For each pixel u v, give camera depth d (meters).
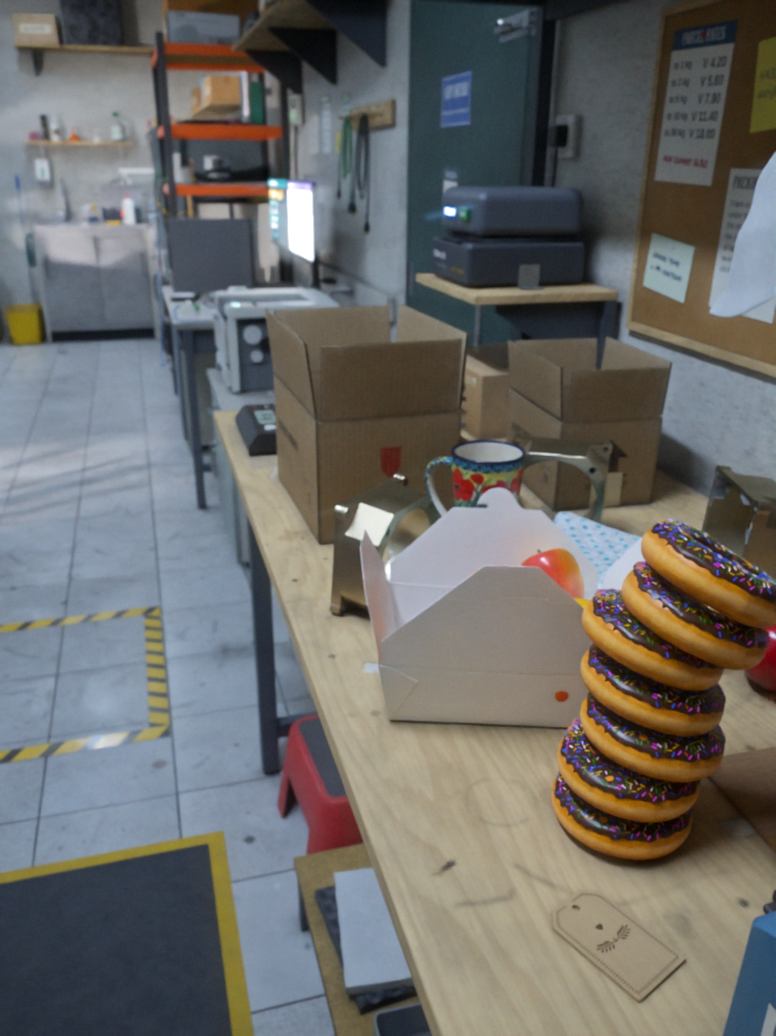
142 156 7.016
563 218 1.497
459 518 0.863
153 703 2.296
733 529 1.060
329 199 3.622
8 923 1.623
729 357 1.235
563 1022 0.502
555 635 0.711
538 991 0.520
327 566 1.069
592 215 1.583
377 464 1.110
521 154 1.835
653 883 0.600
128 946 1.578
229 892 1.702
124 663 2.480
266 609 1.859
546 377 1.218
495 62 1.915
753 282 0.712
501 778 0.701
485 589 0.693
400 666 0.738
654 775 0.587
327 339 1.316
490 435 1.574
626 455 1.236
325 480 1.096
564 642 0.714
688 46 1.258
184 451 4.314
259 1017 1.454
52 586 2.927
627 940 0.552
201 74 6.924
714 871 0.611
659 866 0.614
